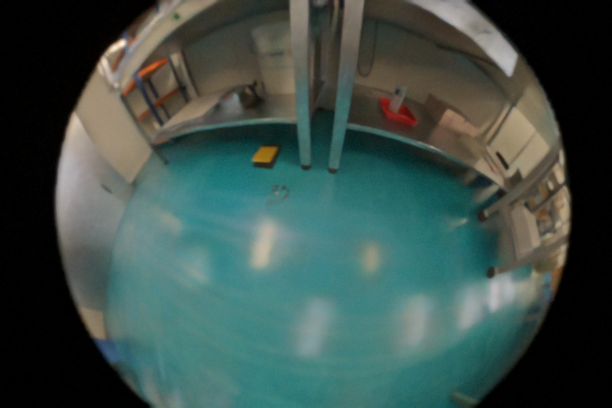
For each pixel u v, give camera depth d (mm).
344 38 173
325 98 844
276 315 362
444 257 429
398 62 508
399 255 450
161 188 602
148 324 218
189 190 585
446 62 335
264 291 398
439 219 513
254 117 447
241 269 428
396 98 436
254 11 227
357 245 473
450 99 553
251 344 302
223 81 746
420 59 421
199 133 860
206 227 495
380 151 705
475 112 497
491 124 460
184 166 678
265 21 353
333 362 279
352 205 546
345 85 289
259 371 247
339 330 339
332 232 496
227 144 744
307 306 380
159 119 589
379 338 313
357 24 132
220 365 231
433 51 321
